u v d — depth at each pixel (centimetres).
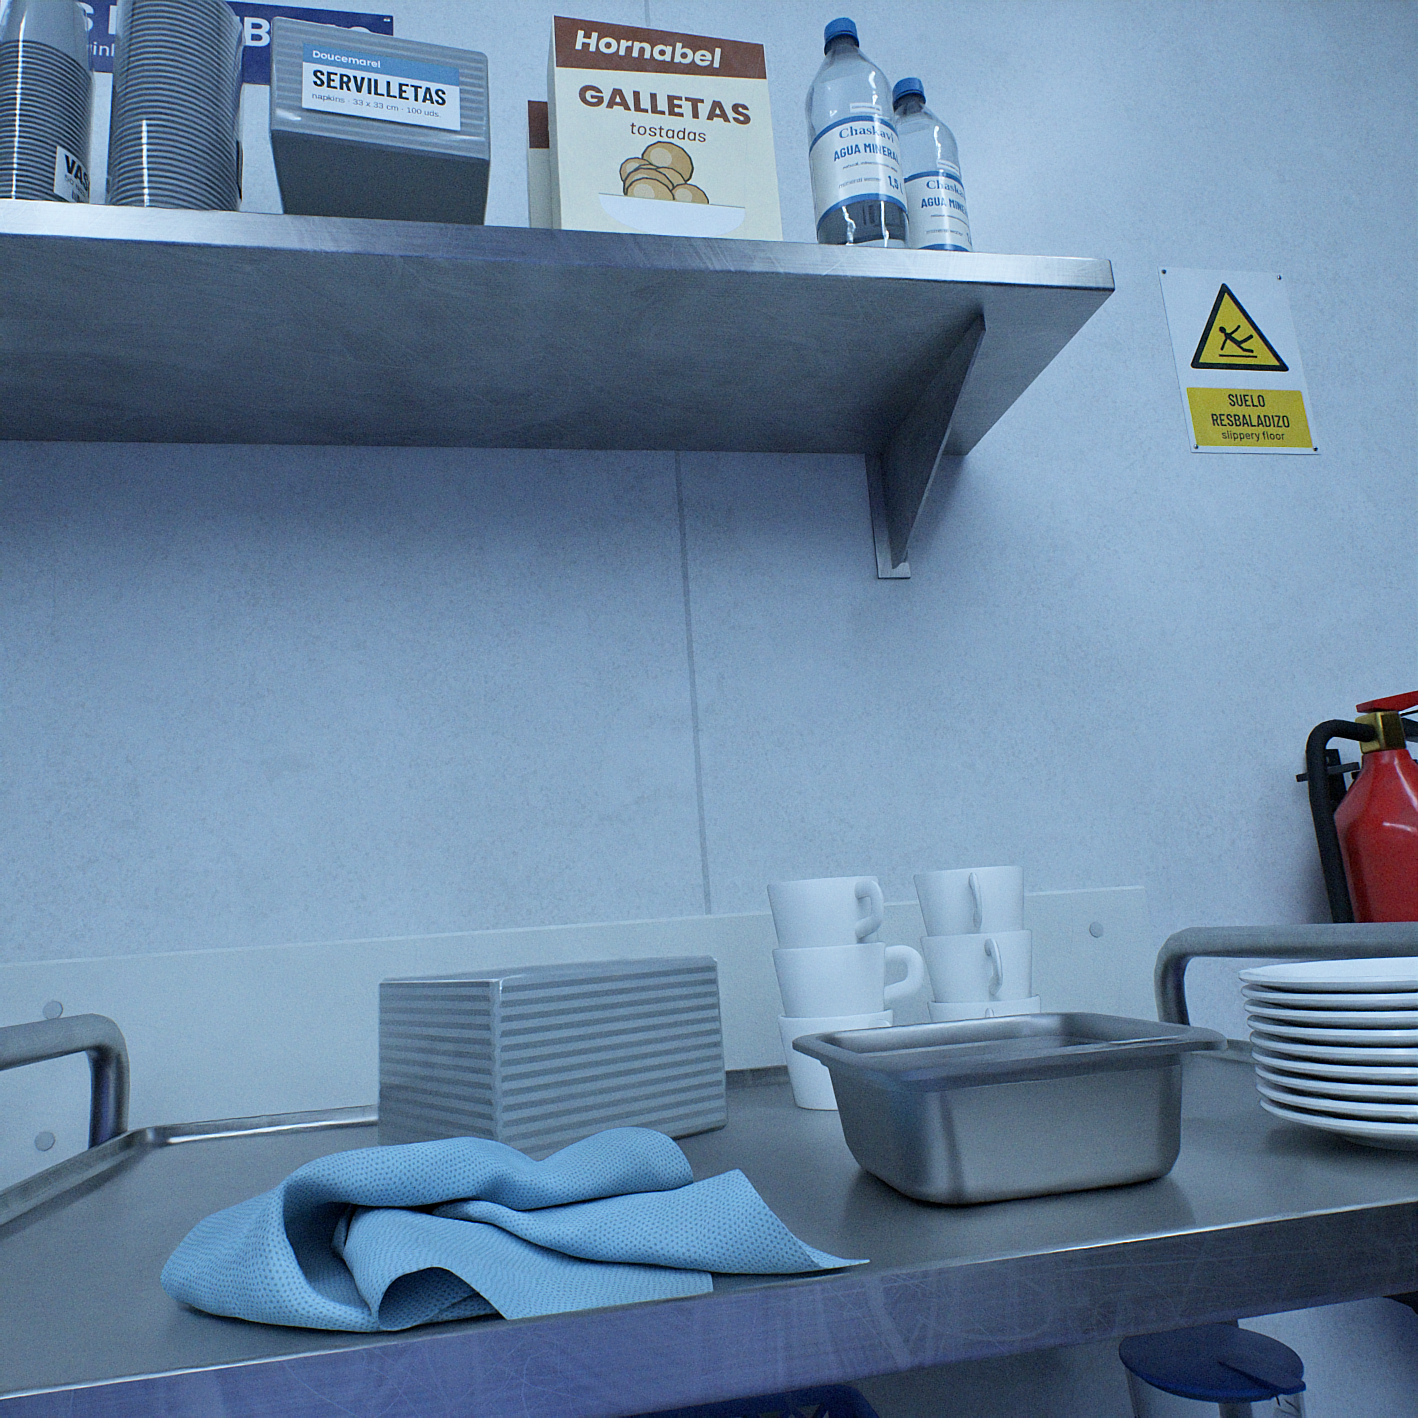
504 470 103.2
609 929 93.0
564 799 96.9
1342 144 133.0
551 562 101.9
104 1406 29.0
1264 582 116.0
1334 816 102.8
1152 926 104.4
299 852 91.8
